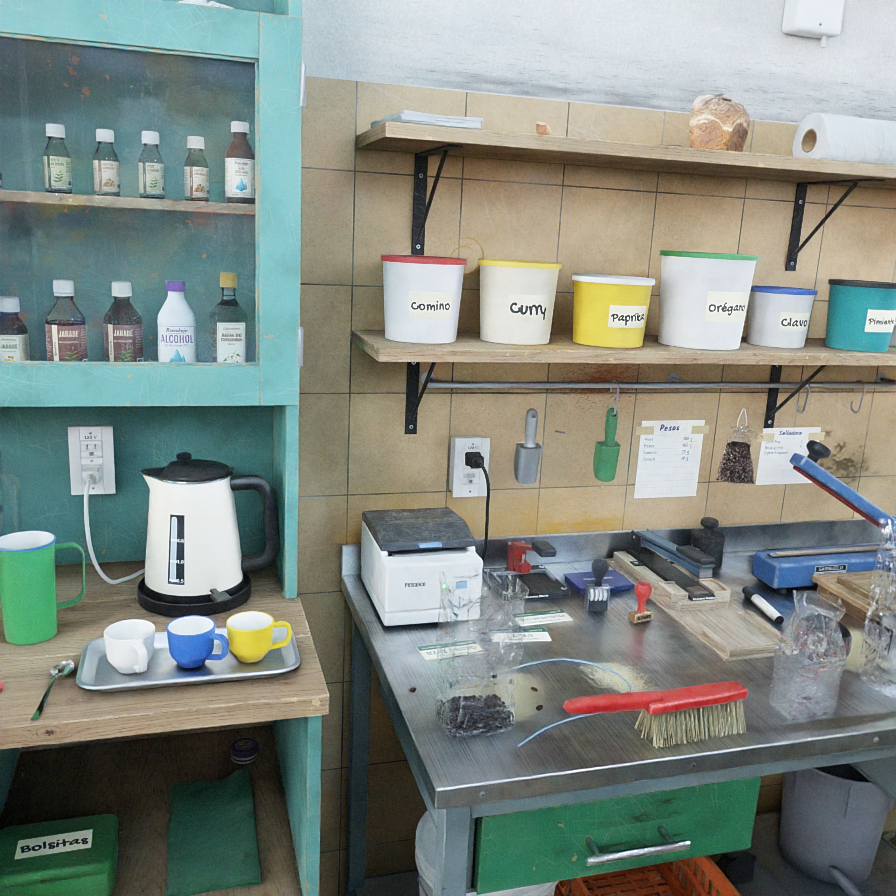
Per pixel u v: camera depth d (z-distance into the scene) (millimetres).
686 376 1861
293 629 1361
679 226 1772
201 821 1458
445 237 1645
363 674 1726
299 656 1241
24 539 1299
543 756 1150
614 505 1890
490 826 1138
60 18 1158
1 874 1240
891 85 1828
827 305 1916
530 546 1654
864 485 2067
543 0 1589
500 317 1532
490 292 1533
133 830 1432
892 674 1423
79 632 1315
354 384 1665
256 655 1232
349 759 1790
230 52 1224
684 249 1788
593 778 1133
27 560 1235
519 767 1124
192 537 1370
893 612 1670
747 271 1588
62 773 1568
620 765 1141
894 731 1265
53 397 1270
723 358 1585
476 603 1524
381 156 1576
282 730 1564
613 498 1885
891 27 1795
